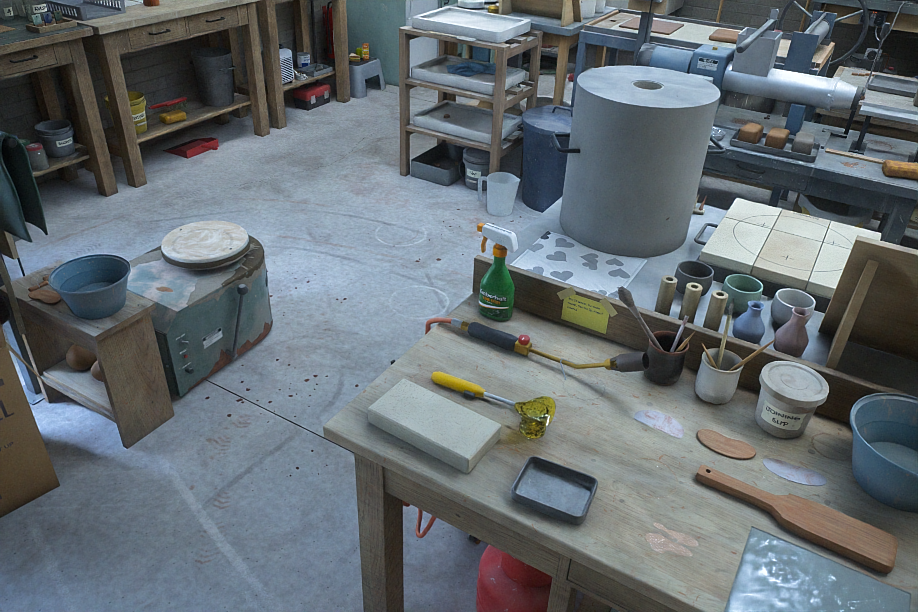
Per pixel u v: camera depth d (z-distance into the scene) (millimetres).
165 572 1944
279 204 3826
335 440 1375
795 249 1775
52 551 1986
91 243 3408
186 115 4273
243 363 2700
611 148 1715
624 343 1625
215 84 4344
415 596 1911
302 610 1865
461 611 1879
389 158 4408
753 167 3061
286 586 1922
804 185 2988
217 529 2067
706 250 1754
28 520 2069
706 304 1674
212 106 4422
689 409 1455
